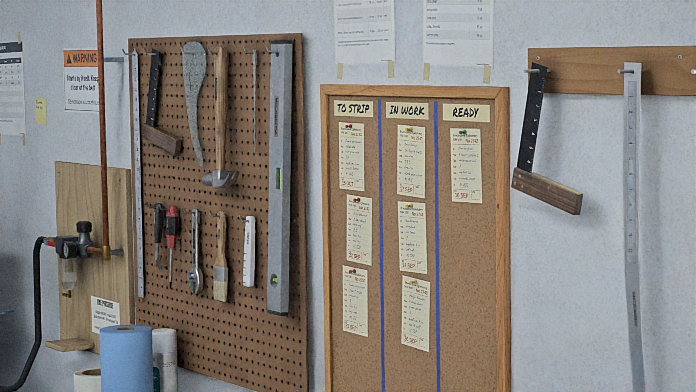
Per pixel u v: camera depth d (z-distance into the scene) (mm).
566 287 2857
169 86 3961
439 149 3114
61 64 4523
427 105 3135
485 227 3014
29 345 4837
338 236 3419
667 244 2648
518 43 2920
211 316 3863
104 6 4280
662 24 2625
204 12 3846
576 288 2835
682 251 2621
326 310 3463
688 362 2626
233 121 3719
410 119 3184
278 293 3511
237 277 3750
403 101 3199
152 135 4000
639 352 2653
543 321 2913
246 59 3654
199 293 3874
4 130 4885
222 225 3752
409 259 3215
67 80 4490
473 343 3066
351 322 3398
